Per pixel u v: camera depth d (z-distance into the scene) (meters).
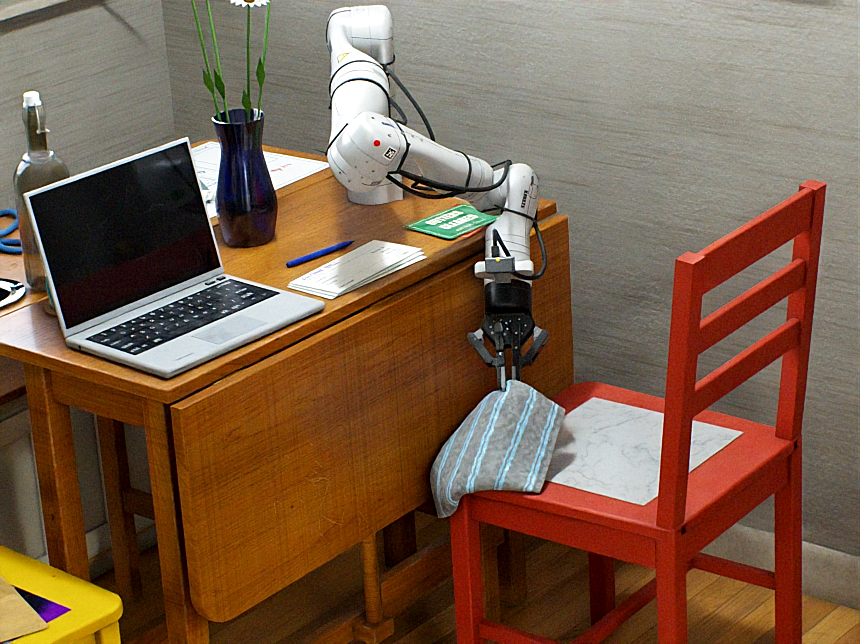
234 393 3.300
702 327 3.297
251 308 3.457
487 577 3.986
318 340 3.427
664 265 4.087
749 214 3.939
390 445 3.610
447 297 3.654
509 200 3.663
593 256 4.181
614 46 4.002
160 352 3.315
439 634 4.053
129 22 4.609
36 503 4.110
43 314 3.523
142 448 4.297
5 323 3.497
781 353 3.541
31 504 4.101
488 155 4.259
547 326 3.889
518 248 3.649
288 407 3.399
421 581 3.908
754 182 3.911
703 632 4.009
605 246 4.157
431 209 3.877
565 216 3.876
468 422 3.611
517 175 3.673
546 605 4.128
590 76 4.055
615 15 3.979
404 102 4.346
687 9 3.883
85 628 3.225
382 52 3.821
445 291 3.647
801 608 3.782
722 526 3.523
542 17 4.079
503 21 4.136
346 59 3.683
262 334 3.380
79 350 3.380
